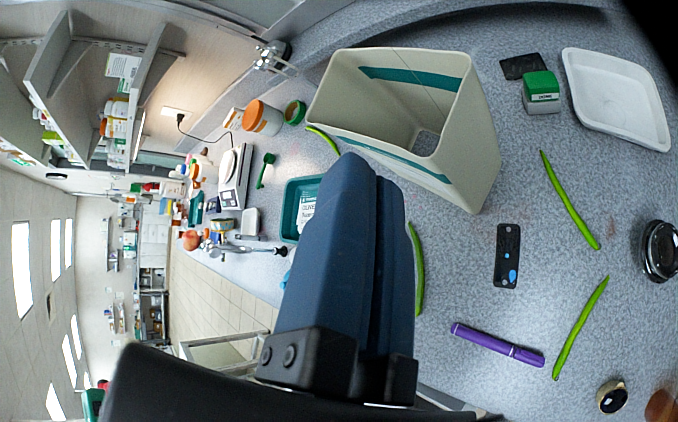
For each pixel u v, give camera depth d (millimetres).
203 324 3691
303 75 350
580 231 128
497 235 213
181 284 4859
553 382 139
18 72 233
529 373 168
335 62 174
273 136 578
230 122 718
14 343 1360
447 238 266
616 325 81
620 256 83
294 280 55
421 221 295
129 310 5881
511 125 179
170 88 597
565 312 142
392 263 55
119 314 5700
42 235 2418
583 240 125
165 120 857
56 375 2498
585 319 116
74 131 545
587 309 115
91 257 4995
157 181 2540
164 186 1187
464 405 752
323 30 293
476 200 201
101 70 412
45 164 755
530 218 179
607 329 92
